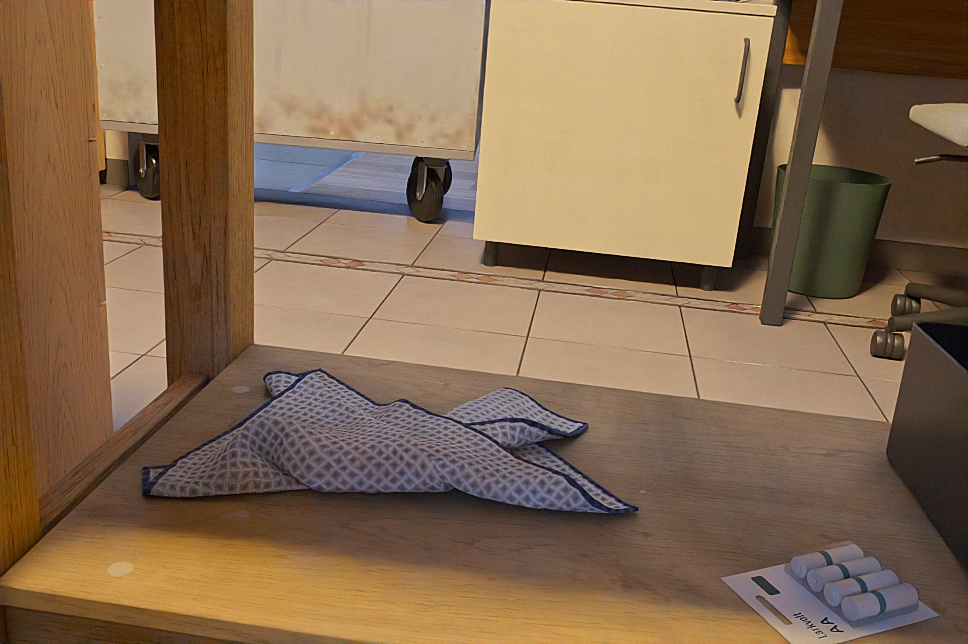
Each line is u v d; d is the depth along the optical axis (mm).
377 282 1989
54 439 931
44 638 556
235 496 647
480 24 2257
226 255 838
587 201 2051
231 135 811
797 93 2350
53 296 900
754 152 2330
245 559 578
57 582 542
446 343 1678
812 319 1984
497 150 2041
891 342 1763
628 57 1945
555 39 1953
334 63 2298
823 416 858
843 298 2150
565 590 574
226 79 789
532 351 1674
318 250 2187
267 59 2301
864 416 1514
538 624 541
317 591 554
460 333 1732
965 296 1887
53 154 872
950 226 2403
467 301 1915
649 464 741
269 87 2322
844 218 2060
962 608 589
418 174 2496
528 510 660
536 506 654
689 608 566
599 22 1931
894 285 2297
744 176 1990
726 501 694
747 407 864
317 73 2307
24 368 546
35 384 887
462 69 2292
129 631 546
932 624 570
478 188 2074
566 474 659
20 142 820
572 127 2005
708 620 557
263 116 2346
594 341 1748
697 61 1929
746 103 1943
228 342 865
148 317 1683
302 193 2753
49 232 880
